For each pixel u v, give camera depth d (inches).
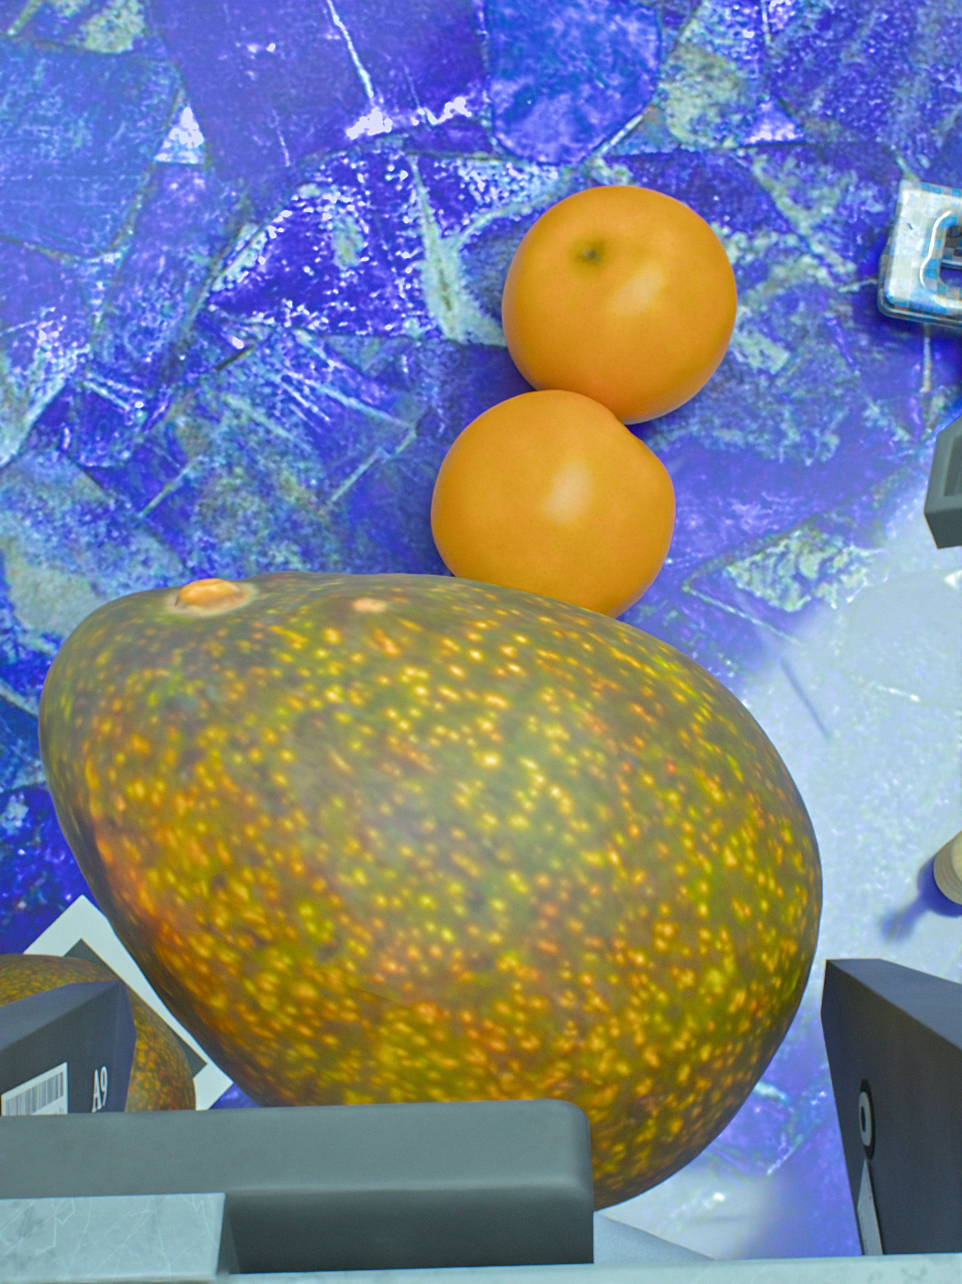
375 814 8.13
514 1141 5.43
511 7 26.67
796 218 25.86
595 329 22.82
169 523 24.67
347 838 8.12
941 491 7.54
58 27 26.53
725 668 24.22
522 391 25.18
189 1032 9.03
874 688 24.17
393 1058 8.27
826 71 26.44
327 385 25.18
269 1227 5.43
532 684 8.48
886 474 24.91
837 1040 9.17
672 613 24.40
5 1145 5.47
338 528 24.67
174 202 25.85
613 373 23.07
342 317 25.43
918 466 24.95
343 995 8.17
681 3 26.70
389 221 25.80
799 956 9.08
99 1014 8.90
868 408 25.15
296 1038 8.35
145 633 8.74
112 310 25.44
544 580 22.18
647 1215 22.49
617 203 23.12
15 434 24.97
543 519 21.94
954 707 24.11
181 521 24.68
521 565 22.14
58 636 24.27
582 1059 8.35
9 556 24.54
